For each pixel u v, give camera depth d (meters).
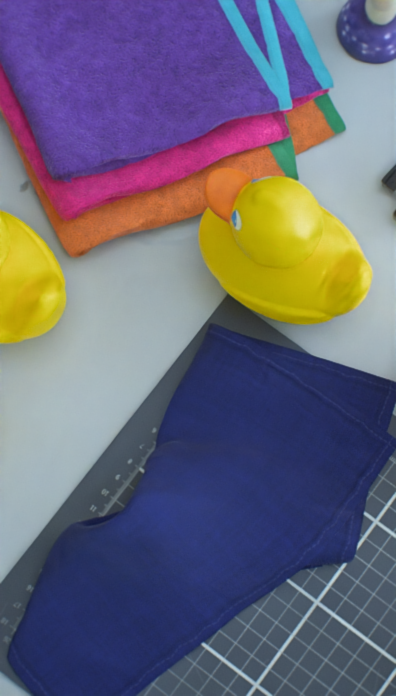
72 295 0.804
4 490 0.778
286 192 0.725
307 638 0.757
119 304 0.803
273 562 0.752
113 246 0.811
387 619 0.759
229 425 0.781
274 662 0.754
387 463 0.779
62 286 0.769
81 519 0.772
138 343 0.797
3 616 0.760
